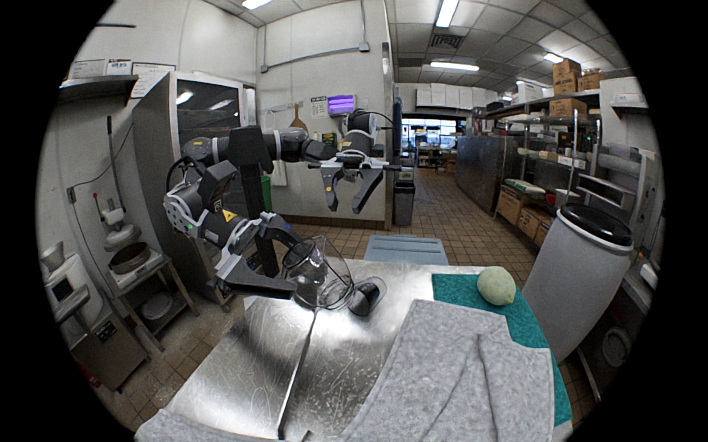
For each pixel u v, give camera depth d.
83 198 0.500
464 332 0.252
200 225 0.207
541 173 1.840
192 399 0.137
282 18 1.803
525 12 0.943
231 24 1.472
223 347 0.245
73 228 0.408
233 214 0.235
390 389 0.193
